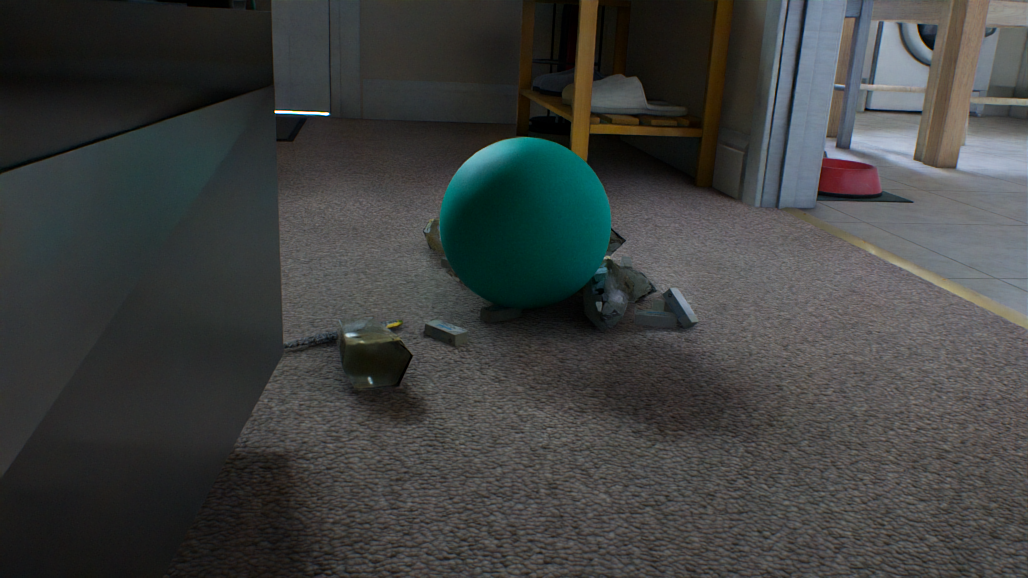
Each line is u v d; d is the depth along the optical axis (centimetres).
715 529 51.1
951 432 65.6
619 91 169.5
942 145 212.5
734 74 162.6
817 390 72.3
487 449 59.3
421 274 99.7
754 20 153.6
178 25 37.6
